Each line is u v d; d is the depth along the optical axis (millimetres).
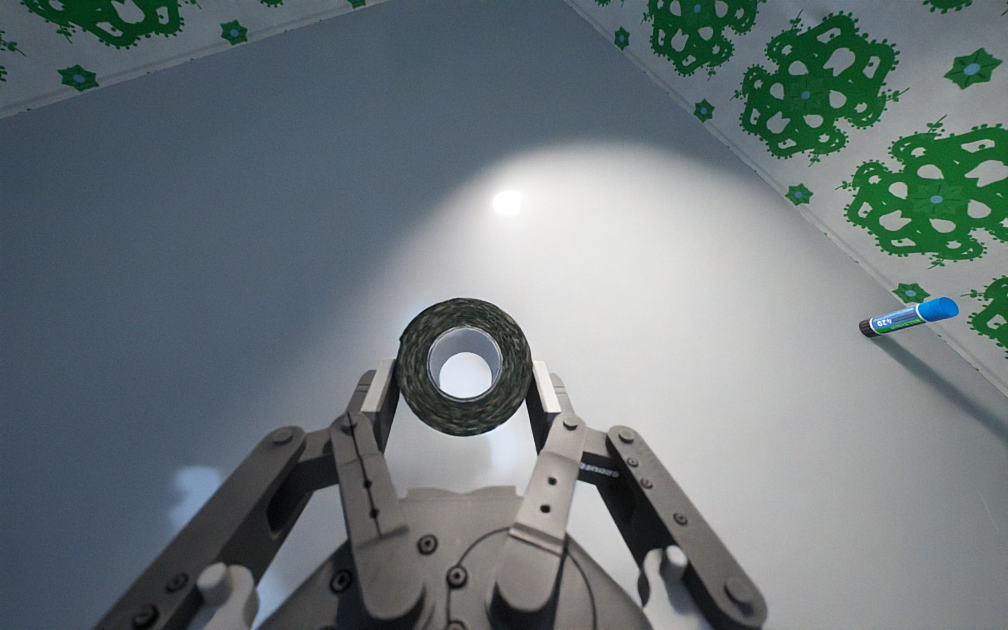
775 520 408
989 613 399
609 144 591
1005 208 415
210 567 77
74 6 440
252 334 413
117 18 470
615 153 585
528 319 461
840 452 446
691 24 565
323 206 485
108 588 319
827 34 453
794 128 532
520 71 629
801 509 416
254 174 490
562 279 488
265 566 98
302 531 351
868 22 421
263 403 388
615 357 456
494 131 571
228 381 392
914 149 447
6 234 421
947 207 451
